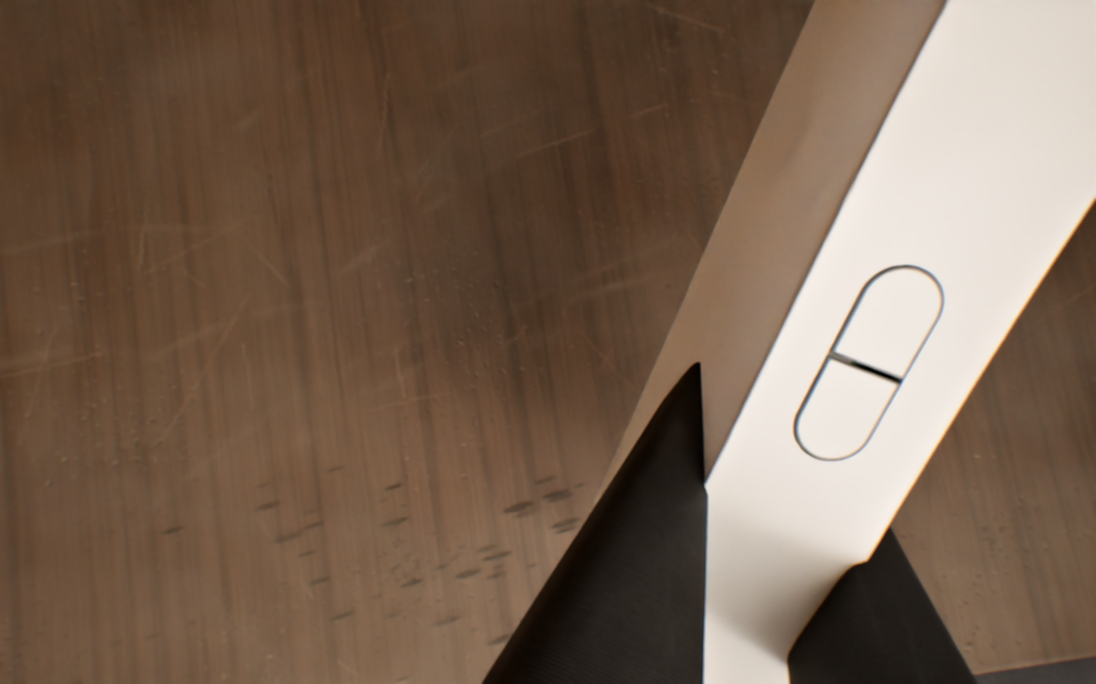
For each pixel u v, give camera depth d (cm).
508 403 17.2
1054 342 18.5
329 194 17.4
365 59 17.8
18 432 16.2
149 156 17.1
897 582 6.7
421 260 17.4
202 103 17.3
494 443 17.1
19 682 15.7
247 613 16.2
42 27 17.2
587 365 17.5
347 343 17.0
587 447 17.2
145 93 17.3
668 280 17.8
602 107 18.2
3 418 16.2
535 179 17.8
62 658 15.8
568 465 17.2
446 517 16.8
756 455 6.7
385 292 17.2
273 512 16.5
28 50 17.1
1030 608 17.7
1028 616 17.7
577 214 17.8
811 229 6.5
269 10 17.7
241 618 16.2
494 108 17.9
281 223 17.2
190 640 16.1
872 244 6.0
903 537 17.7
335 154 17.5
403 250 17.4
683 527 6.2
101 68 17.2
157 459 16.4
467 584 16.7
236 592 16.2
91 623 15.9
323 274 17.2
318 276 17.1
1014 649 17.6
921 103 5.7
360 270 17.2
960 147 5.7
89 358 16.5
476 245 17.5
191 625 16.1
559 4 18.4
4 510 16.0
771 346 6.4
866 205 5.9
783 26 18.8
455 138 17.8
